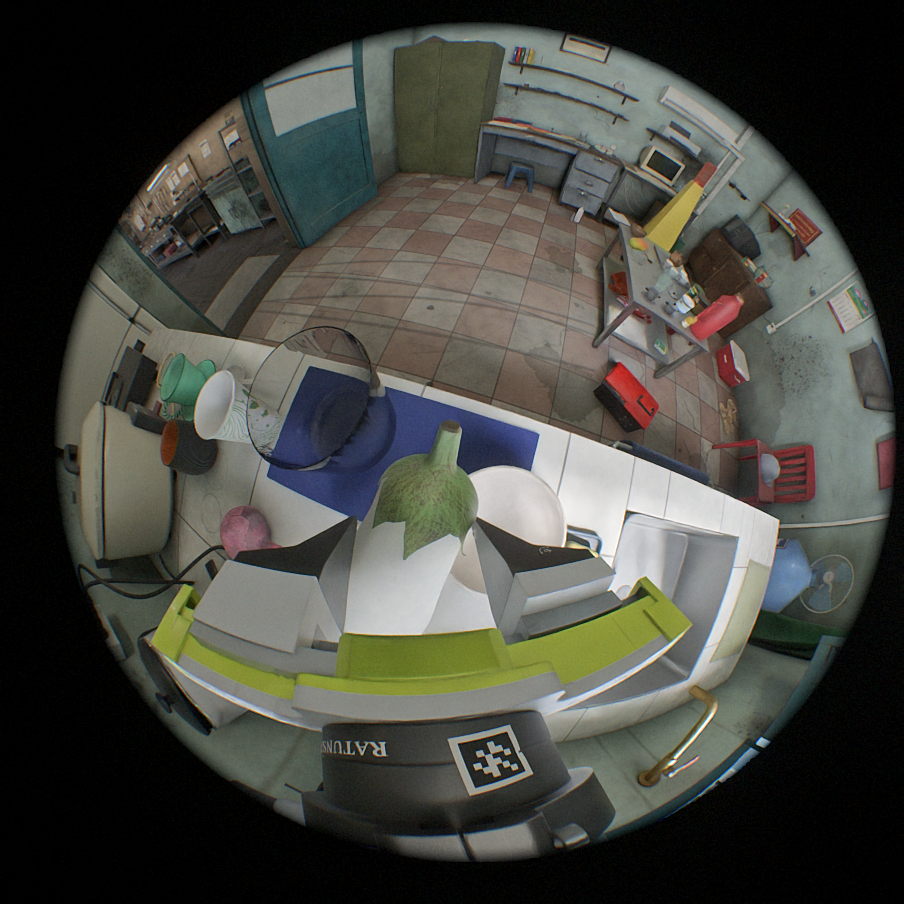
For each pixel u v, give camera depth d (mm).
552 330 1287
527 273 1369
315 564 66
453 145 1261
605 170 1081
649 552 459
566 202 1586
